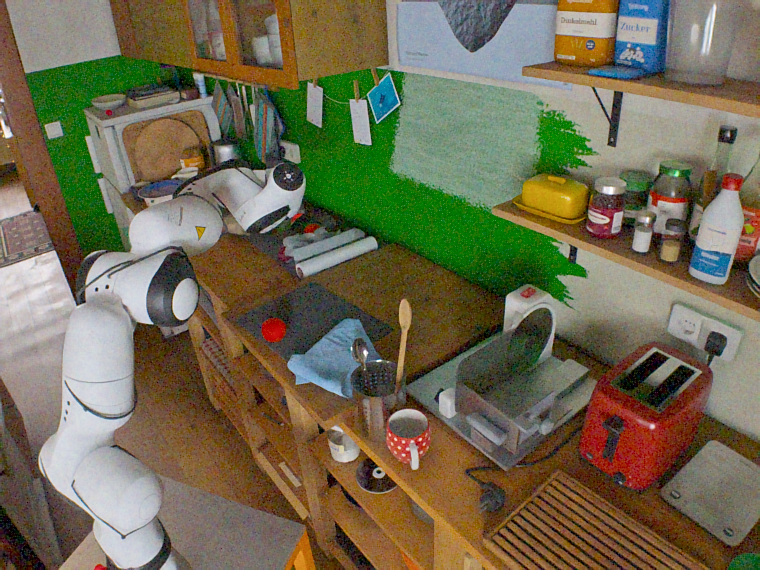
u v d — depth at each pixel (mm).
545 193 1104
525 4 1134
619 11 894
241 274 1821
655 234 989
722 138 852
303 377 1272
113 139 2503
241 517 1149
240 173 1162
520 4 1144
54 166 2839
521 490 1008
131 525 777
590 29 926
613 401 941
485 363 1124
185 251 909
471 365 1093
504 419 1004
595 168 1160
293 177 1157
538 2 1106
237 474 2243
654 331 1180
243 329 1484
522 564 857
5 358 3038
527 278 1451
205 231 942
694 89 776
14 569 1355
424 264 1746
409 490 1039
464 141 1459
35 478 2094
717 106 731
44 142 2762
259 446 2152
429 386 1259
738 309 810
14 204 5456
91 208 3054
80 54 2703
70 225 3014
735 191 787
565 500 954
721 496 920
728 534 849
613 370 1010
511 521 938
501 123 1331
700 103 750
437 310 1512
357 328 1443
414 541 1246
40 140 2745
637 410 914
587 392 1204
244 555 1066
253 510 1164
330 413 1183
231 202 1164
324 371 1276
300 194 1188
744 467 969
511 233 1441
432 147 1573
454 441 1130
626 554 847
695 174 982
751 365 1012
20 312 3494
